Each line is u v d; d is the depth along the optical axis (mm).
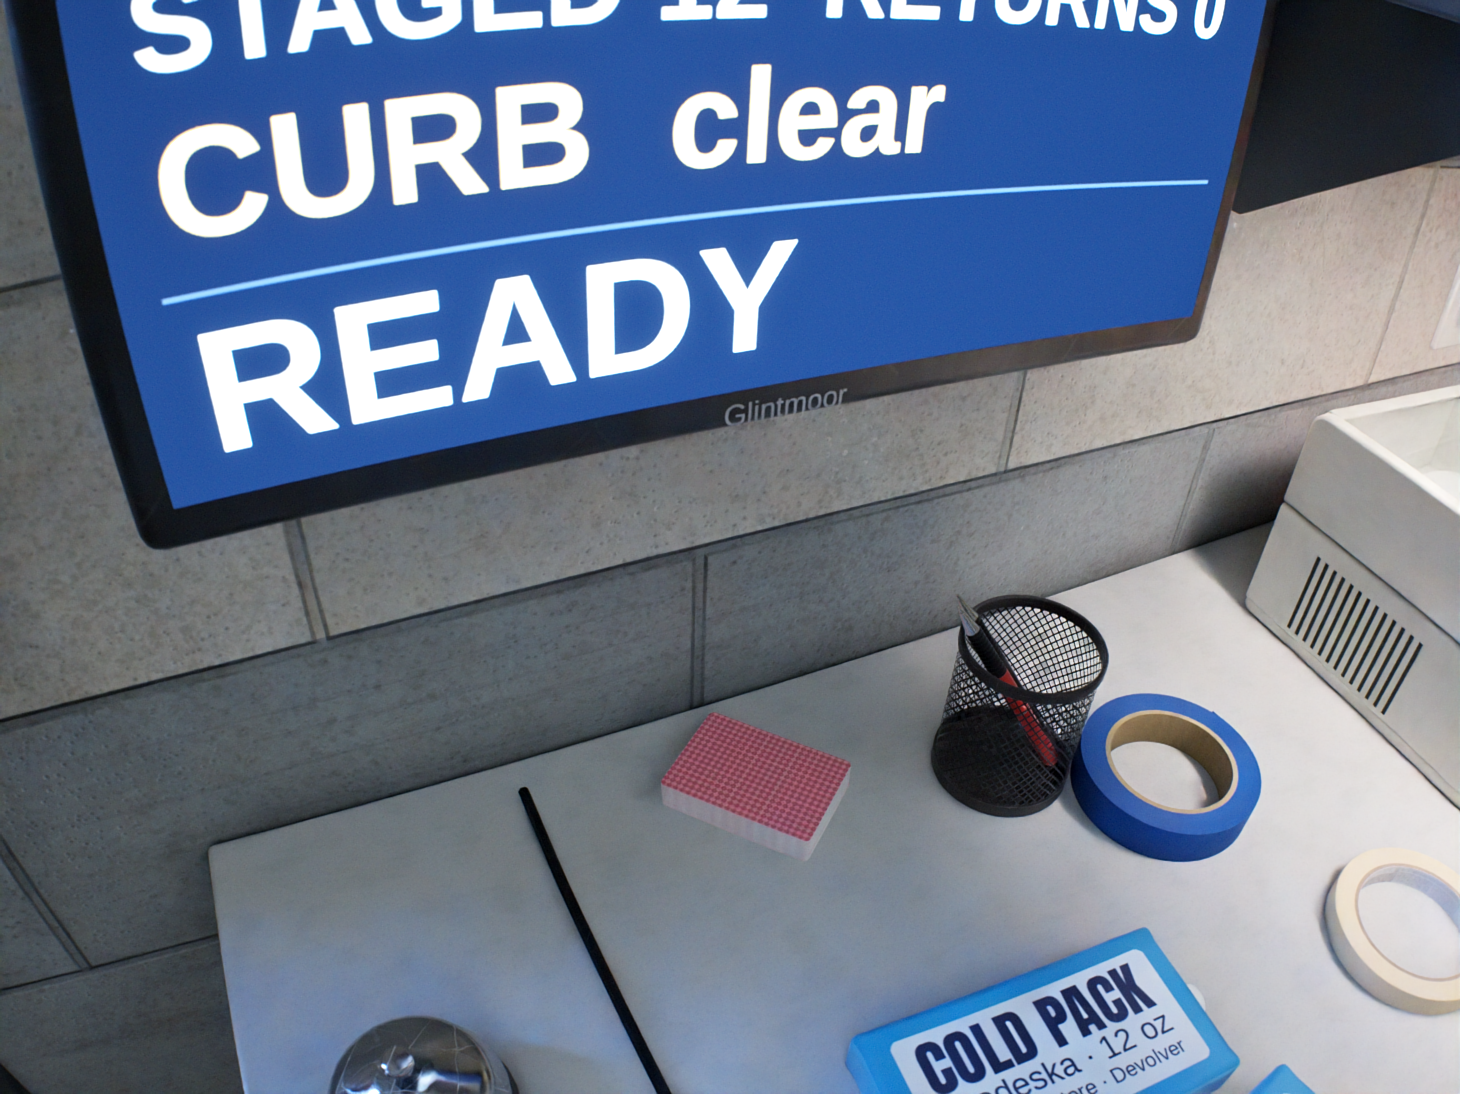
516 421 336
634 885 521
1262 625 721
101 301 250
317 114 252
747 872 533
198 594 436
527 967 477
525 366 326
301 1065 421
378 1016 446
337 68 247
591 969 479
